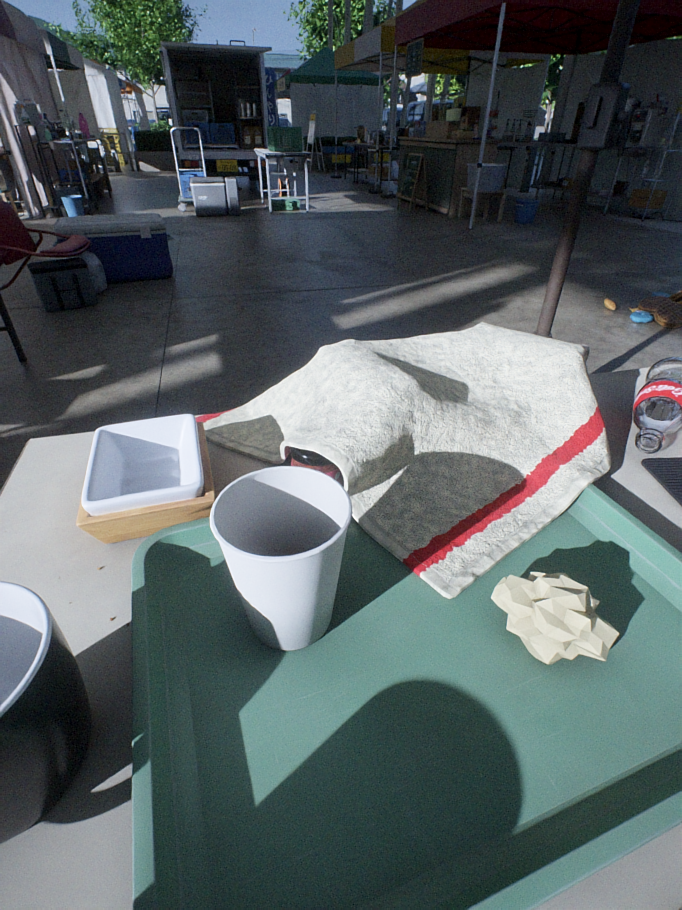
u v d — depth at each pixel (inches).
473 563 13.63
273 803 8.89
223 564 13.72
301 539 12.41
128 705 10.52
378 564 13.78
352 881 7.98
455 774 9.32
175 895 7.58
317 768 9.38
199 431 17.30
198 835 8.44
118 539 14.36
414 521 15.06
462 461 16.55
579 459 16.80
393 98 281.43
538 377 18.23
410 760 9.52
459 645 11.65
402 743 9.78
